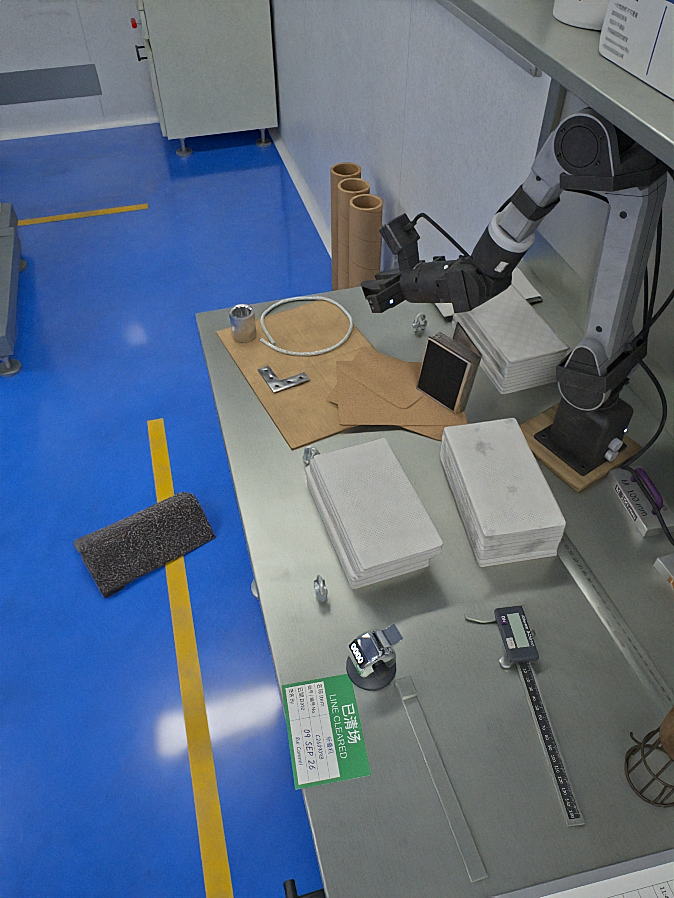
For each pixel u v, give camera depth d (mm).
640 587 812
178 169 3420
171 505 1882
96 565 1764
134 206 3168
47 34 3416
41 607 1761
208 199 3211
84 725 1556
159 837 1401
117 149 3579
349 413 996
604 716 709
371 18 1941
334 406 1020
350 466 862
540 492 829
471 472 852
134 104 3743
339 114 2448
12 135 3684
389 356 1088
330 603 800
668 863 616
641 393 1025
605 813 647
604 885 605
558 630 775
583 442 911
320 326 1151
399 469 857
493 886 608
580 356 826
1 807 1441
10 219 2787
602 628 777
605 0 717
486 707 716
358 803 654
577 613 790
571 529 870
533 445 957
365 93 2123
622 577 822
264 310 1189
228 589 1793
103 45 3512
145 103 3754
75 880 1351
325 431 985
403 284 1004
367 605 798
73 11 3378
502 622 763
